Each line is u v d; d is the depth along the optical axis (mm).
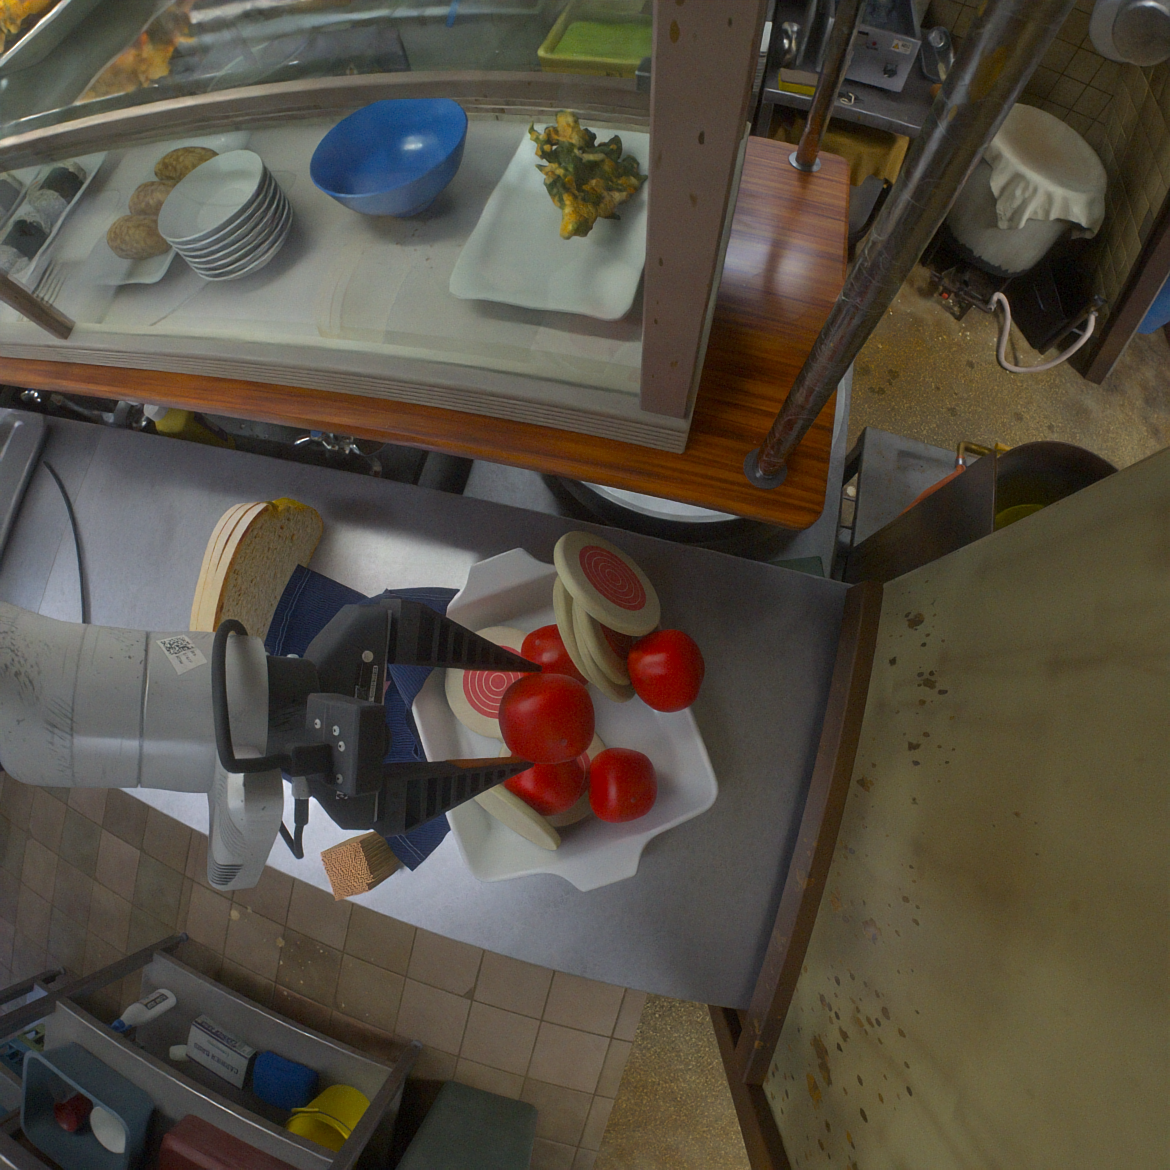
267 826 174
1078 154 1176
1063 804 189
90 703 162
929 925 254
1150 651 163
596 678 406
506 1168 948
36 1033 1106
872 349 1623
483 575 478
